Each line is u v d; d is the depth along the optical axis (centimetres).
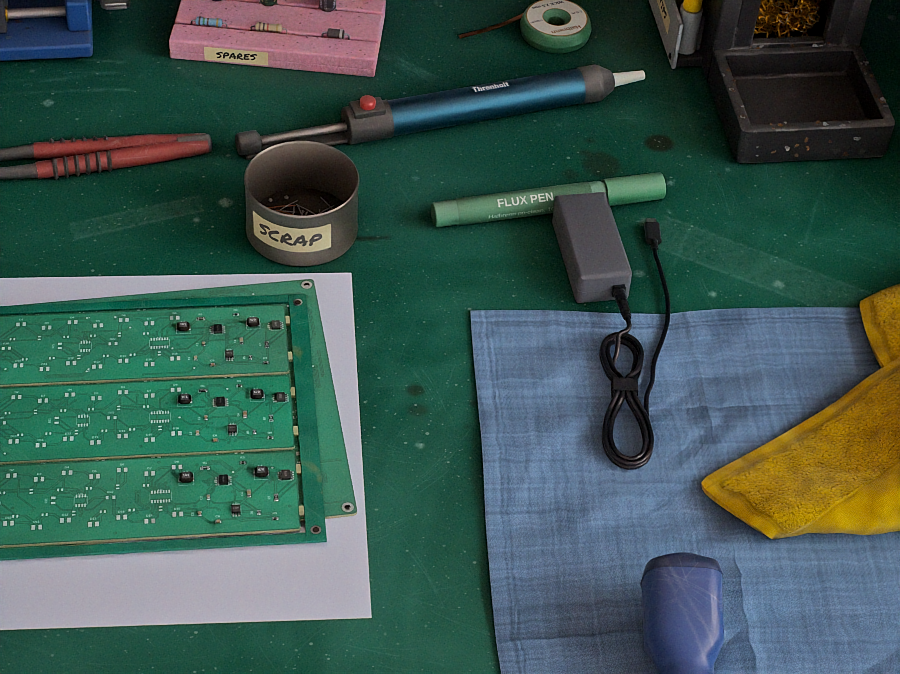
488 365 89.8
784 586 81.4
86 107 101.6
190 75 104.0
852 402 88.0
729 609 80.4
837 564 82.4
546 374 89.5
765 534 82.3
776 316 93.2
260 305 91.3
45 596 79.2
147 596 79.5
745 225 97.9
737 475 84.9
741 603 80.6
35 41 103.4
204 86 103.4
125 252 94.0
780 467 85.1
